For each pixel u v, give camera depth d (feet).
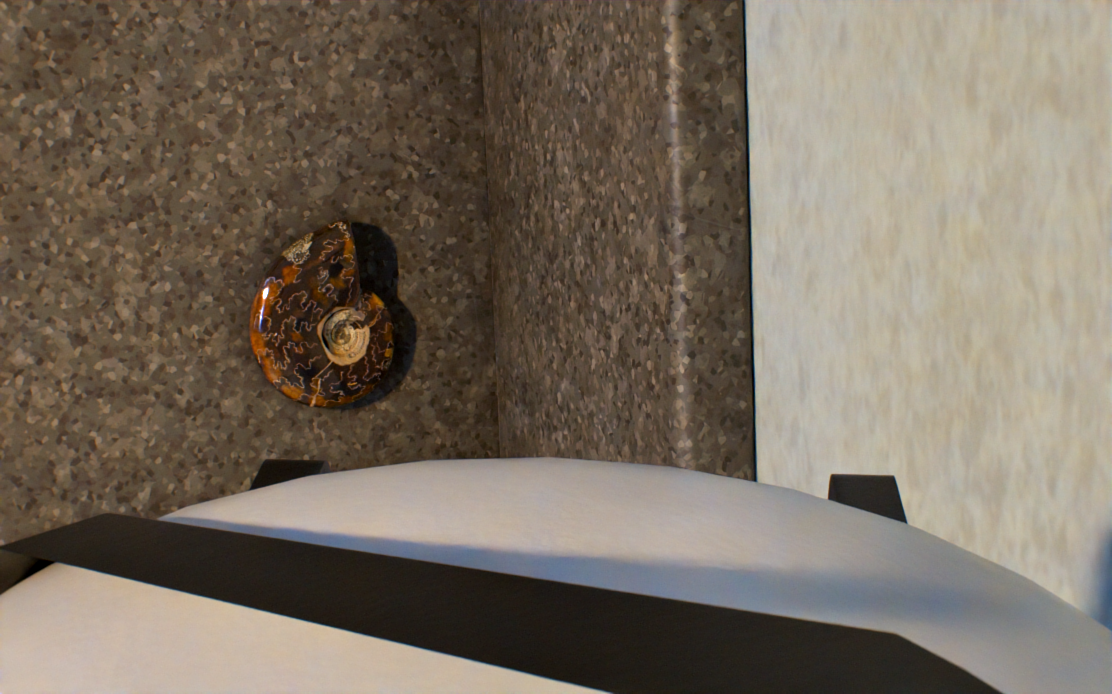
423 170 1.366
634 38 1.123
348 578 0.173
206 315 1.305
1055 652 0.230
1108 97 0.814
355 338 1.336
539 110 1.274
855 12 0.996
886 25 0.970
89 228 1.260
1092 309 0.838
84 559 0.214
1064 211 0.849
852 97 1.007
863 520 0.252
